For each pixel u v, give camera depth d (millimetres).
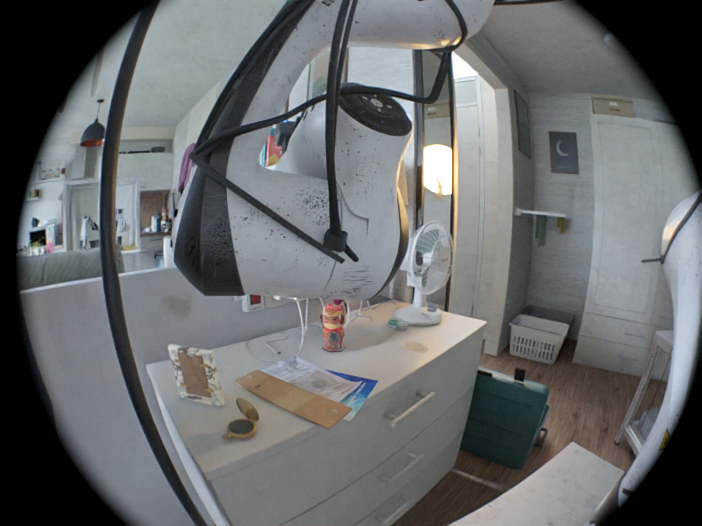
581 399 1549
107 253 269
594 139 1681
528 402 923
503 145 2052
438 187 1260
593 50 1255
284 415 498
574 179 2335
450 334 892
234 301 792
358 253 218
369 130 201
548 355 2095
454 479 1098
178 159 3434
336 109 152
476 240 2645
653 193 1421
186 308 690
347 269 220
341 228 211
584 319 1954
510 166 2050
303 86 1532
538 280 2747
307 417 492
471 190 2604
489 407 1058
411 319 970
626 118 1430
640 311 1606
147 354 615
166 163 3550
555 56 1568
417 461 727
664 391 1312
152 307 620
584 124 2125
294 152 251
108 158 247
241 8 1252
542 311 2693
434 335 886
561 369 1990
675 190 1264
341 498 576
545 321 2351
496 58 1763
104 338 524
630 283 1661
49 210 2457
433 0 133
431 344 823
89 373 488
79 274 512
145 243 3362
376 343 830
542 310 2693
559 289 2600
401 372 672
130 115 2632
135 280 581
